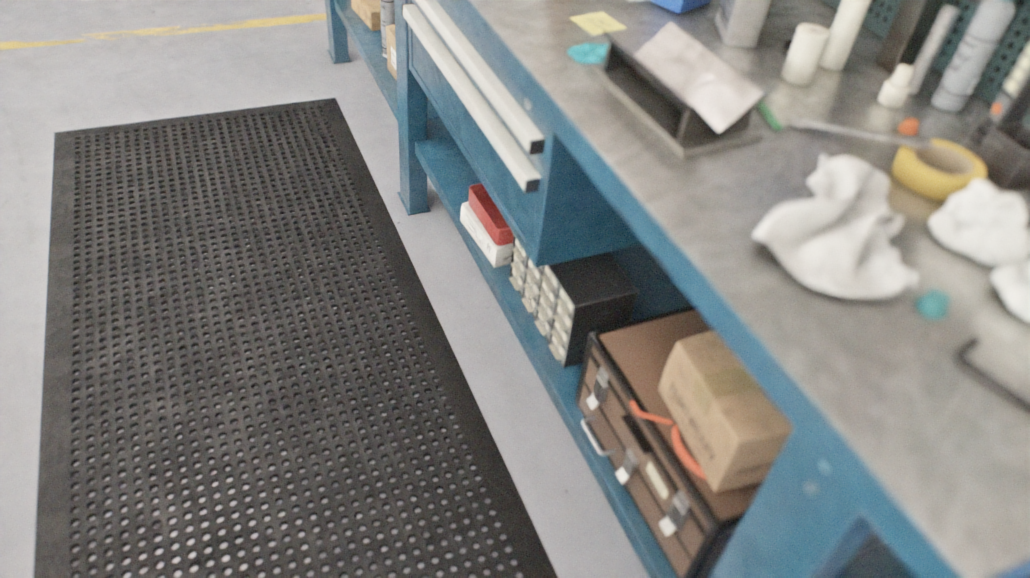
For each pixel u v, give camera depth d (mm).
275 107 2738
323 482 1613
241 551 1495
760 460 1088
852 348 786
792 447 819
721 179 1004
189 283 2029
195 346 1877
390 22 2451
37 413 1695
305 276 2082
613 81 1164
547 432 1769
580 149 1079
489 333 1992
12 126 2521
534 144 1264
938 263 906
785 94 1202
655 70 1173
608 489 1375
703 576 1214
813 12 1471
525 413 1805
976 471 682
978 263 913
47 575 1425
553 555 1542
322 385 1806
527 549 1541
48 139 2482
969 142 1134
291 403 1760
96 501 1538
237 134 2577
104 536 1485
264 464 1635
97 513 1520
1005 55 1218
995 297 867
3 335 1853
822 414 720
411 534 1541
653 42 1201
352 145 2596
